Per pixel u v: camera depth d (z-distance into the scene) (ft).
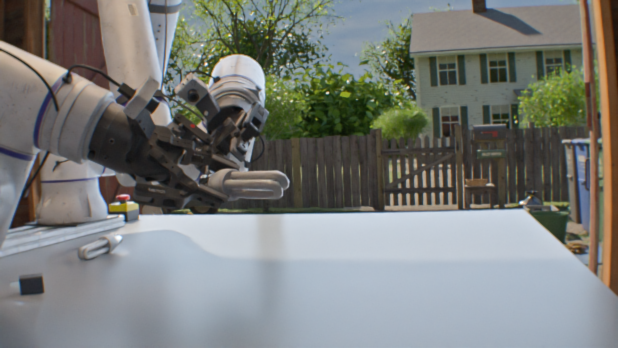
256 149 29.754
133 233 4.457
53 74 1.870
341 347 1.694
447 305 2.066
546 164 25.247
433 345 1.652
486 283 2.343
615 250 5.344
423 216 4.700
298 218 5.010
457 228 3.933
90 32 9.450
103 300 2.346
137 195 1.882
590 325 1.663
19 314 2.104
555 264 2.575
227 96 2.649
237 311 2.146
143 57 3.036
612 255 5.357
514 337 1.647
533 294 2.102
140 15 3.163
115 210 5.332
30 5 7.561
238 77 2.808
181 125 2.124
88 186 4.472
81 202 4.408
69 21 8.580
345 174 28.343
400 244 3.439
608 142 5.351
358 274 2.690
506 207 25.919
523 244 3.153
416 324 1.870
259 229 4.420
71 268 3.061
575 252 14.278
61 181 4.329
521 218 4.209
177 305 2.255
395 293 2.297
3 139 1.813
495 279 2.398
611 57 5.242
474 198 26.426
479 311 1.954
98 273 2.917
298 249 3.456
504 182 24.635
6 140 1.821
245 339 1.810
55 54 8.102
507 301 2.044
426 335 1.749
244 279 2.697
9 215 1.944
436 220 4.410
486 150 24.337
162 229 4.644
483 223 4.089
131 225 4.989
